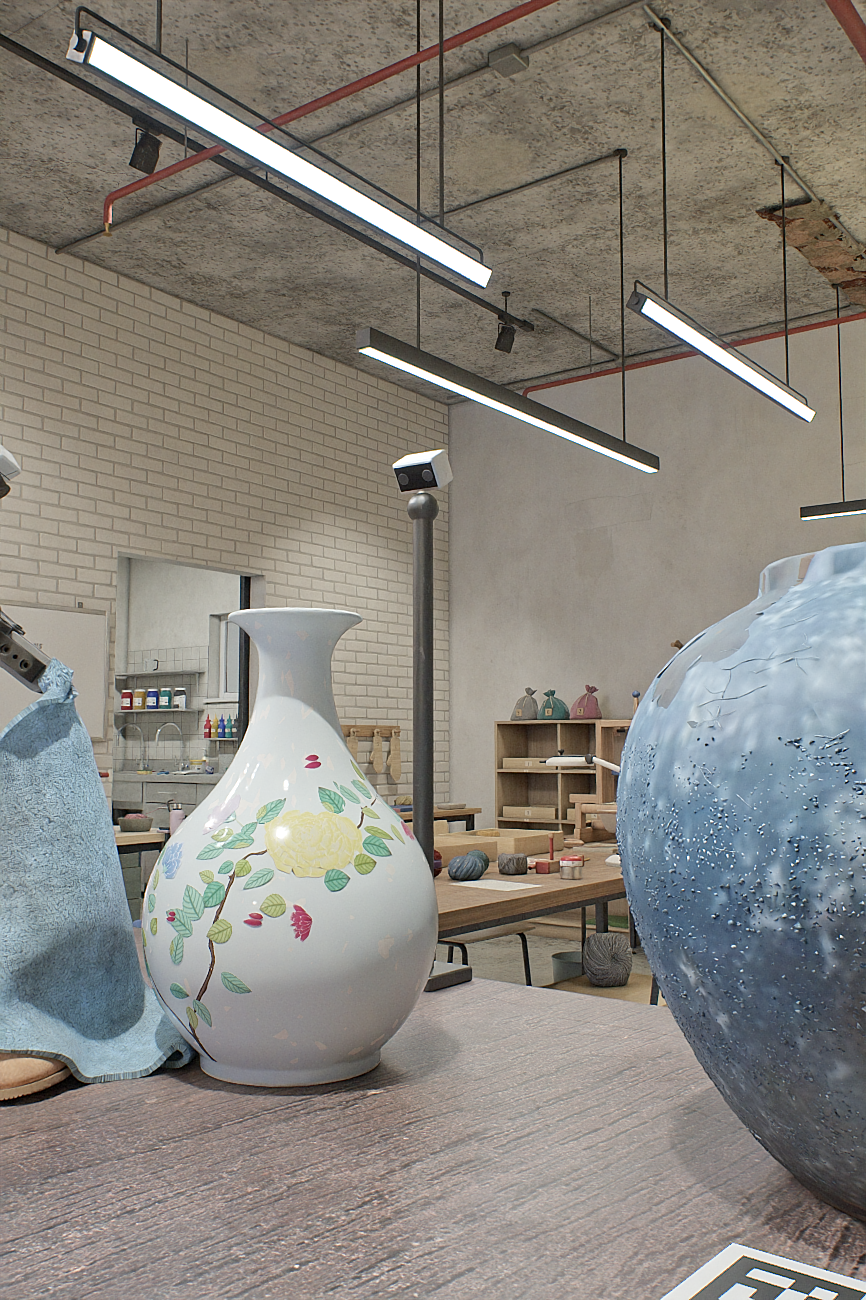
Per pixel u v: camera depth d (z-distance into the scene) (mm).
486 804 7422
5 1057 641
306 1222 478
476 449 7669
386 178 4711
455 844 3812
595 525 7080
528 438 7425
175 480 5869
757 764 443
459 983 951
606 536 7030
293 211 5000
